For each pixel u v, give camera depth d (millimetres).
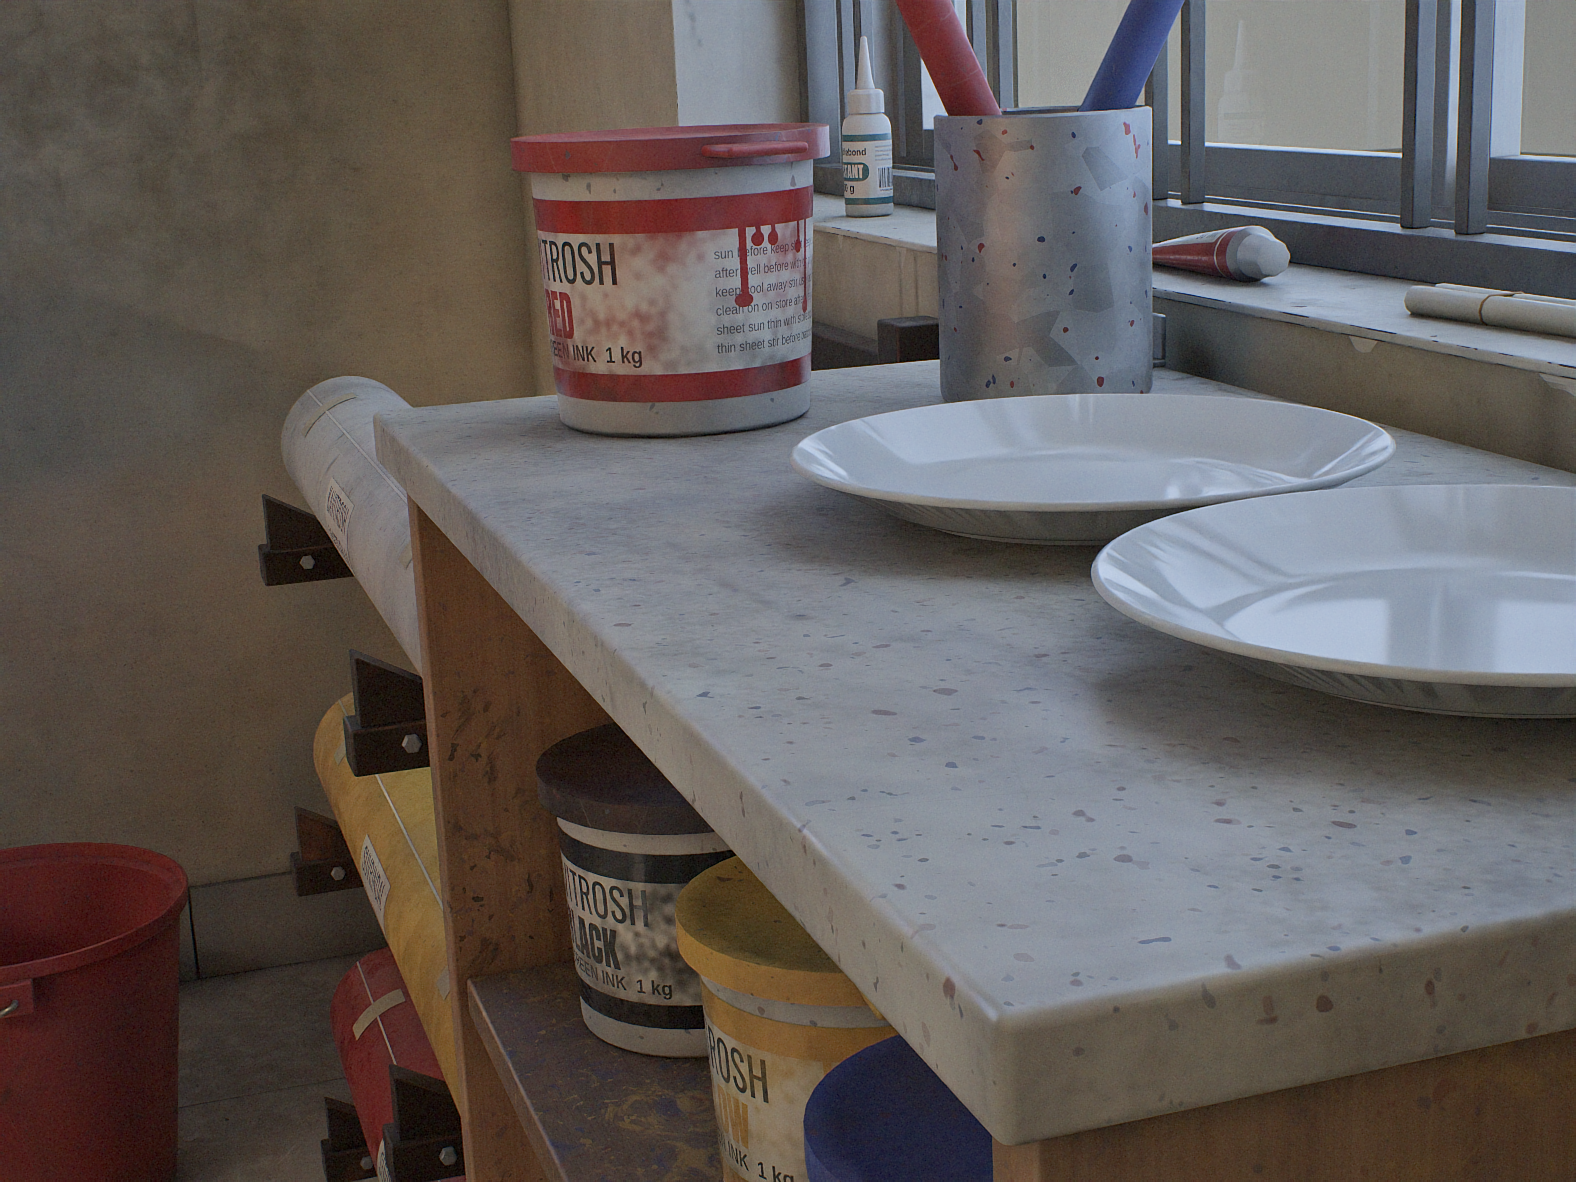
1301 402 866
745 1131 716
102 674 2194
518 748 938
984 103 849
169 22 2082
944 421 736
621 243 798
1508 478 684
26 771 2191
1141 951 346
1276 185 1188
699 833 830
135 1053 1772
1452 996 350
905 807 416
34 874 1930
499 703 931
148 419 2155
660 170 782
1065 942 351
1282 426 705
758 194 802
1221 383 888
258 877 2284
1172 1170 353
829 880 394
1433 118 1048
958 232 841
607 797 841
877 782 430
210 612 2215
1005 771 433
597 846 851
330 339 2194
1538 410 727
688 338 806
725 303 806
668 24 1648
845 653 522
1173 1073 336
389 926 1308
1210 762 433
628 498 712
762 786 432
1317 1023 343
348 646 2268
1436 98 1044
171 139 2105
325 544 1537
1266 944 347
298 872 1579
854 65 1610
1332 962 342
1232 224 1082
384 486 1243
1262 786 419
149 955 1767
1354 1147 363
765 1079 702
